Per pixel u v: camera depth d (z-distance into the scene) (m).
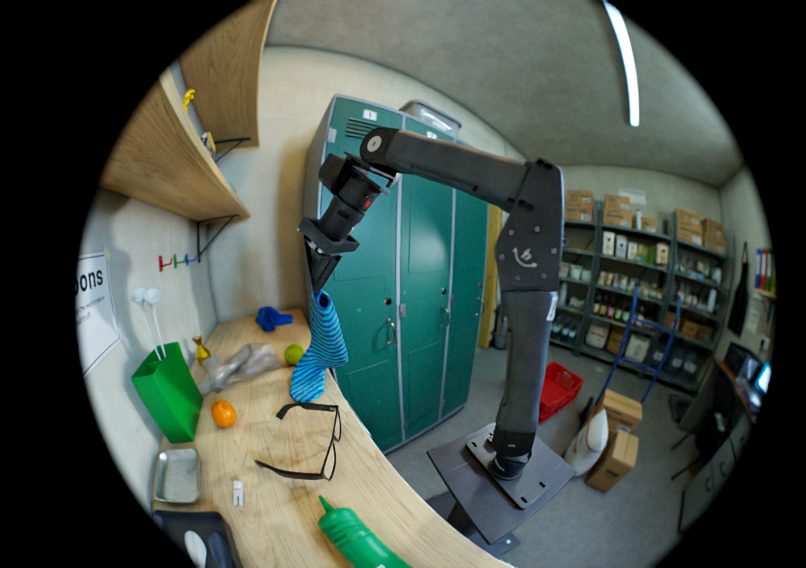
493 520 0.172
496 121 1.460
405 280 0.790
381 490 0.193
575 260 2.300
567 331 2.212
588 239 2.087
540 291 0.172
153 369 0.109
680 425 0.497
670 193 0.906
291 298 0.923
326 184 0.268
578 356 2.091
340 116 0.434
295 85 0.497
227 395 0.285
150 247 0.140
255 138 0.463
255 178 0.620
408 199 0.704
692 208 0.673
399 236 0.721
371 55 0.597
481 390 1.654
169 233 0.223
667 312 1.144
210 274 0.587
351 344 0.695
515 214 0.154
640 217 1.246
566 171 2.043
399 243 0.729
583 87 0.553
